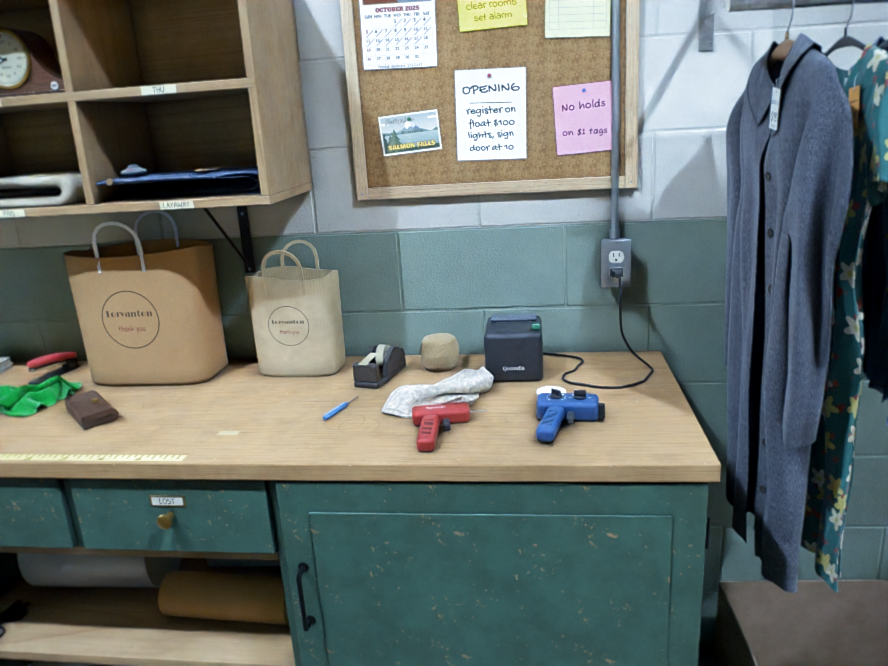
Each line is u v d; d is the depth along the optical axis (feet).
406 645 4.523
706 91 5.209
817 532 4.793
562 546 4.187
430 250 5.792
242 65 5.502
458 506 4.205
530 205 5.596
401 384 5.398
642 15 5.113
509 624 4.387
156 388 5.624
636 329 5.782
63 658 5.049
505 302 5.844
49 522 4.623
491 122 5.405
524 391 5.119
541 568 4.246
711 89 5.201
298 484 4.288
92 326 5.574
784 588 4.555
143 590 5.712
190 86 4.657
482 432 4.500
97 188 5.014
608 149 5.363
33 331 6.431
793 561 4.495
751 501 5.340
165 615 5.332
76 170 5.903
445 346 5.537
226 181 5.248
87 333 5.620
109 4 5.187
